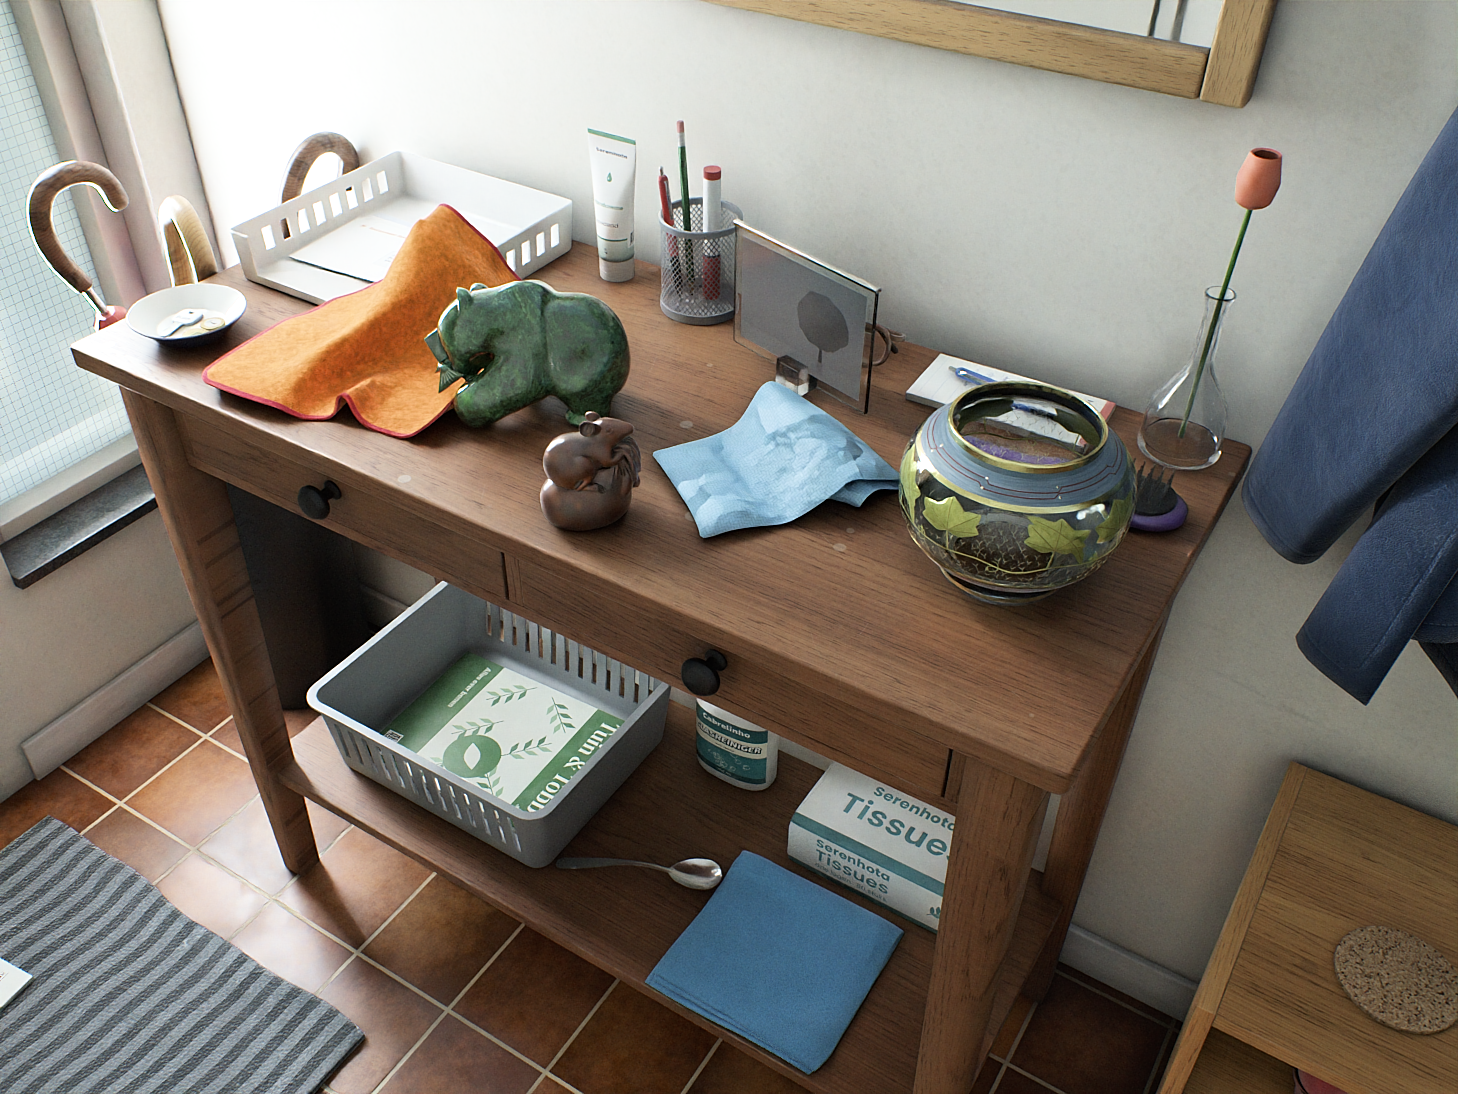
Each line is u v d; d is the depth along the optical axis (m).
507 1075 1.536
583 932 1.454
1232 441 1.149
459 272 1.257
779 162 1.267
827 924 1.456
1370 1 0.934
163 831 1.808
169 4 1.619
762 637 0.946
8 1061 1.539
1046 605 0.977
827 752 1.028
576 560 1.012
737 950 1.430
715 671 1.011
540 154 1.425
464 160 1.491
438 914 1.707
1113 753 1.324
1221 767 1.369
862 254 1.272
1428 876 1.194
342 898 1.725
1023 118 1.114
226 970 1.630
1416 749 1.234
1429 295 0.888
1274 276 1.071
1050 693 0.905
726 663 1.032
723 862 1.530
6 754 1.825
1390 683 1.212
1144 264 1.125
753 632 0.950
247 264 1.344
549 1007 1.605
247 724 1.572
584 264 1.399
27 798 1.852
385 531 1.198
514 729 1.667
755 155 1.277
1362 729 1.254
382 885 1.742
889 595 0.984
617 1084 1.528
